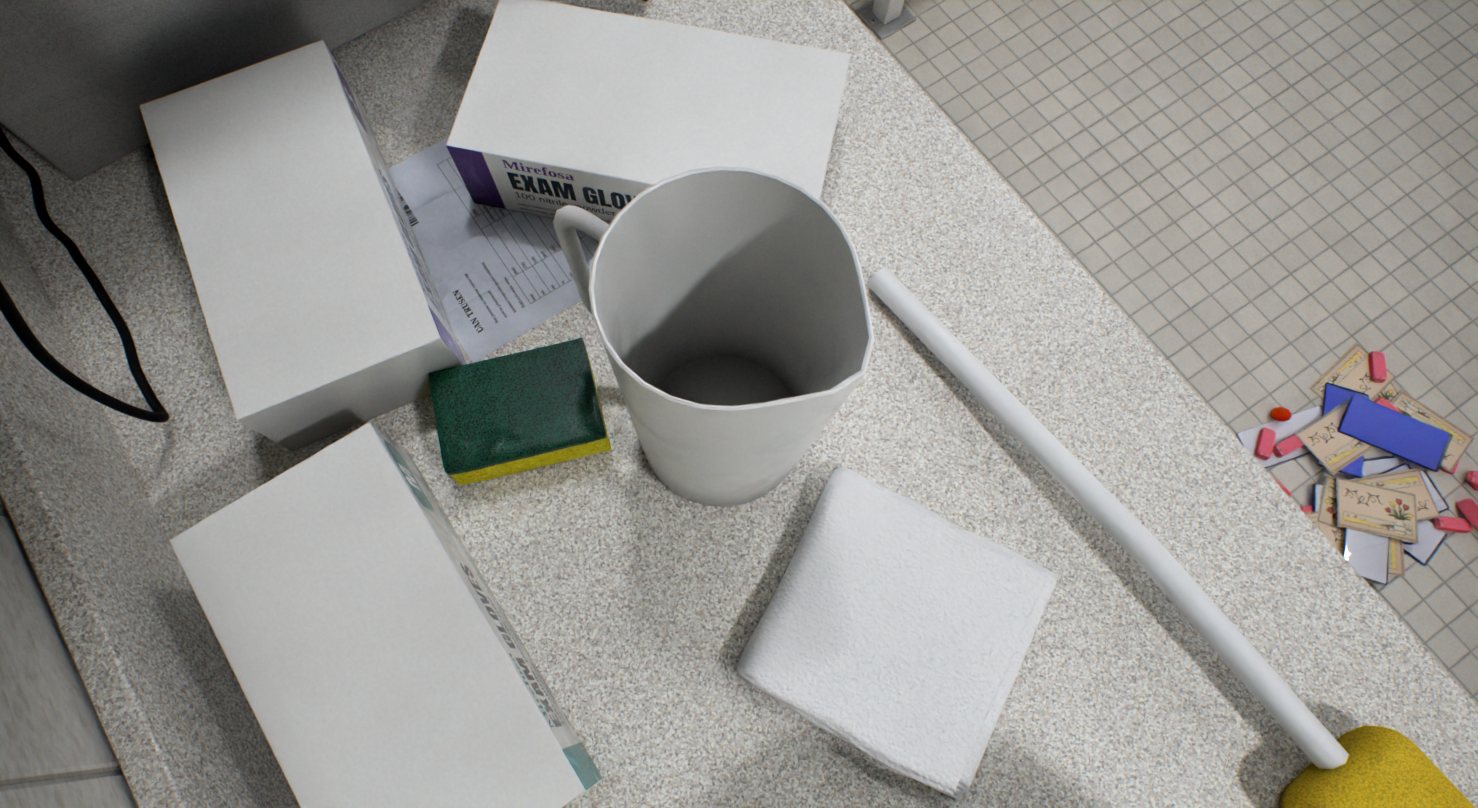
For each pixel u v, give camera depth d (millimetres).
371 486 462
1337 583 506
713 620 504
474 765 420
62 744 370
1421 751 446
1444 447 1417
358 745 424
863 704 468
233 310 493
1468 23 1693
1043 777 477
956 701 468
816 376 461
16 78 500
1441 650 1344
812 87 534
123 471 519
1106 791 474
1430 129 1622
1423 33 1687
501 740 424
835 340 403
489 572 513
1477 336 1498
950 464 530
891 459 531
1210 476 526
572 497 526
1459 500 1414
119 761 390
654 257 407
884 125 602
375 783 418
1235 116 1635
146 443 539
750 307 477
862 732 464
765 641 479
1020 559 491
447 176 593
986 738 468
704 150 521
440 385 514
